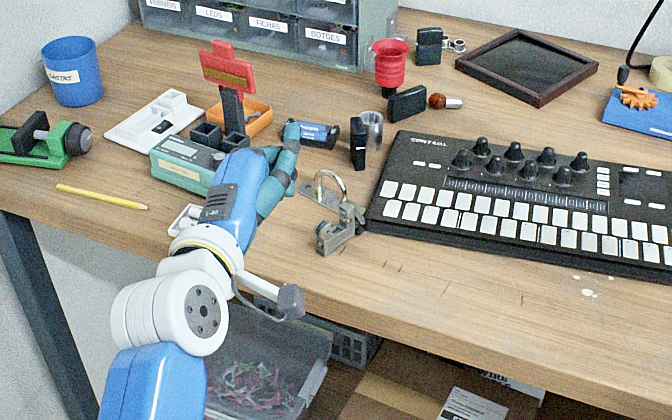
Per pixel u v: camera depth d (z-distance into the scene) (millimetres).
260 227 821
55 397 1310
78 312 1311
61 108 1006
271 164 744
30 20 1026
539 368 683
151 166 906
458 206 816
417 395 1296
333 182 882
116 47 1138
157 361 534
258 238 807
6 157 901
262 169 679
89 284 1320
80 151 892
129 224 824
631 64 1063
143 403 518
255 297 1545
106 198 851
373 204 820
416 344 733
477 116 991
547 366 677
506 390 1306
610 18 1122
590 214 807
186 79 1063
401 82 1001
